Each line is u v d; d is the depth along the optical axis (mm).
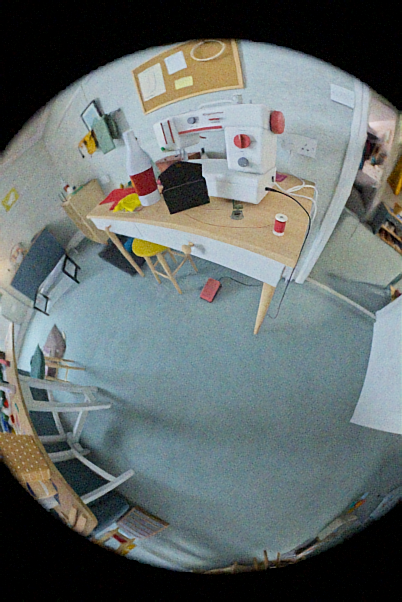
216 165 351
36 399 597
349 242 1208
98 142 472
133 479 543
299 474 503
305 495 381
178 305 1104
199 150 543
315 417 679
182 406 816
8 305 876
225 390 837
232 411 779
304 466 528
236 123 184
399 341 488
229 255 384
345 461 447
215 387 851
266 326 970
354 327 869
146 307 1130
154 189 390
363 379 701
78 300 1290
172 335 1015
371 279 1003
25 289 1088
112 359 980
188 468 619
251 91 164
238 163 276
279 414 733
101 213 522
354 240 1218
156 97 214
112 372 937
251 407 776
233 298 1078
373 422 392
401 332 491
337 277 1054
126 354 988
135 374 922
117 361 971
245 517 350
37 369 508
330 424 632
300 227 311
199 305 1085
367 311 893
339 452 507
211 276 1174
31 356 983
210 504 452
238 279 1137
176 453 674
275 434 680
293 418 706
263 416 742
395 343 523
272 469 565
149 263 973
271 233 307
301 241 291
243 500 456
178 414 794
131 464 614
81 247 1785
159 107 283
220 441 701
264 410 758
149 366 939
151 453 670
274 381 824
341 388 720
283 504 377
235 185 320
